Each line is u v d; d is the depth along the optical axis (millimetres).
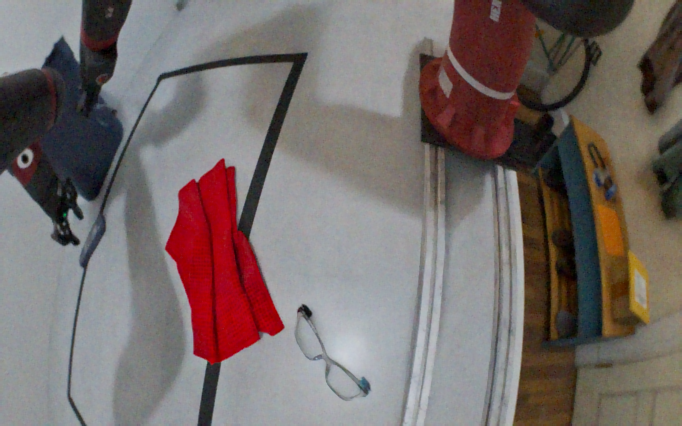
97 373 319
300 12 578
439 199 331
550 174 932
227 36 591
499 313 278
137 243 405
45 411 254
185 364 322
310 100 454
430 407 273
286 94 468
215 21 648
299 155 415
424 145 396
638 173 384
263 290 337
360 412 283
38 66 219
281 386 304
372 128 417
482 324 296
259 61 519
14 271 217
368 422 278
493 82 257
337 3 576
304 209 382
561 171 912
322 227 370
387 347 307
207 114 485
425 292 294
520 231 331
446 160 383
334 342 317
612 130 562
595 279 517
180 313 349
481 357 282
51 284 384
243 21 608
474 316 302
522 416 738
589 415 499
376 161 395
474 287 314
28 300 271
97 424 278
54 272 400
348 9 559
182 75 566
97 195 477
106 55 211
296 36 536
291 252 363
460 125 344
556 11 60
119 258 400
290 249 364
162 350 331
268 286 350
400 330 311
